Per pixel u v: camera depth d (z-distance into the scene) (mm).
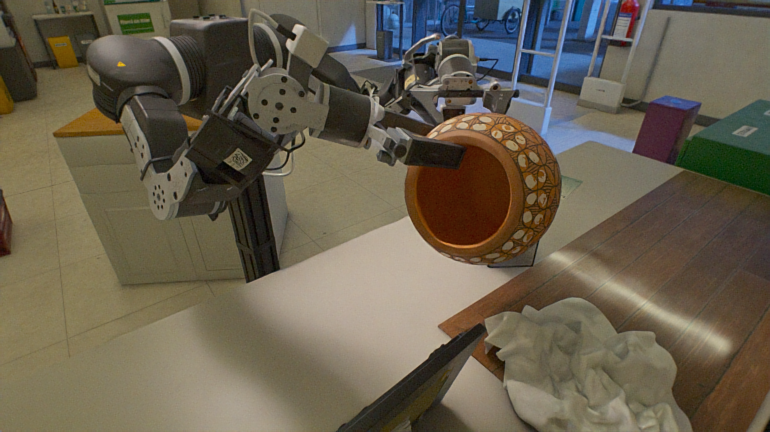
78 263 2123
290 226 2401
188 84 615
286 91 371
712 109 3695
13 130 3968
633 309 578
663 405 413
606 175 953
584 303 570
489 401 463
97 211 1744
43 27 6458
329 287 633
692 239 723
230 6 6386
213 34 615
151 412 456
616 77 4278
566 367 467
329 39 7103
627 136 3582
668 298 596
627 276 640
